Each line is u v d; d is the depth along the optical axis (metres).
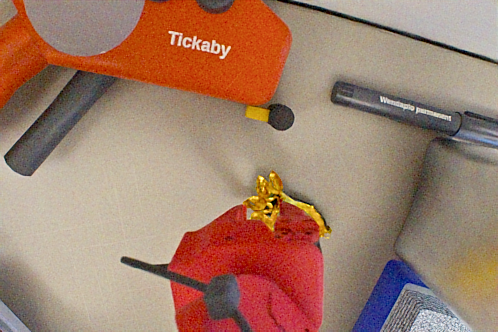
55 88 0.231
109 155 0.242
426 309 0.207
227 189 0.249
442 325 0.210
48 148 0.213
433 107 0.226
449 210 0.209
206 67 0.188
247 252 0.141
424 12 0.187
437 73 0.233
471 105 0.239
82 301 0.267
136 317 0.271
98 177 0.245
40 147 0.209
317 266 0.140
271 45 0.186
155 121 0.237
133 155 0.242
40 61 0.199
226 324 0.101
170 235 0.256
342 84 0.221
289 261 0.140
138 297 0.267
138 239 0.256
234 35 0.185
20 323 0.267
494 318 0.155
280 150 0.243
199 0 0.170
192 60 0.187
